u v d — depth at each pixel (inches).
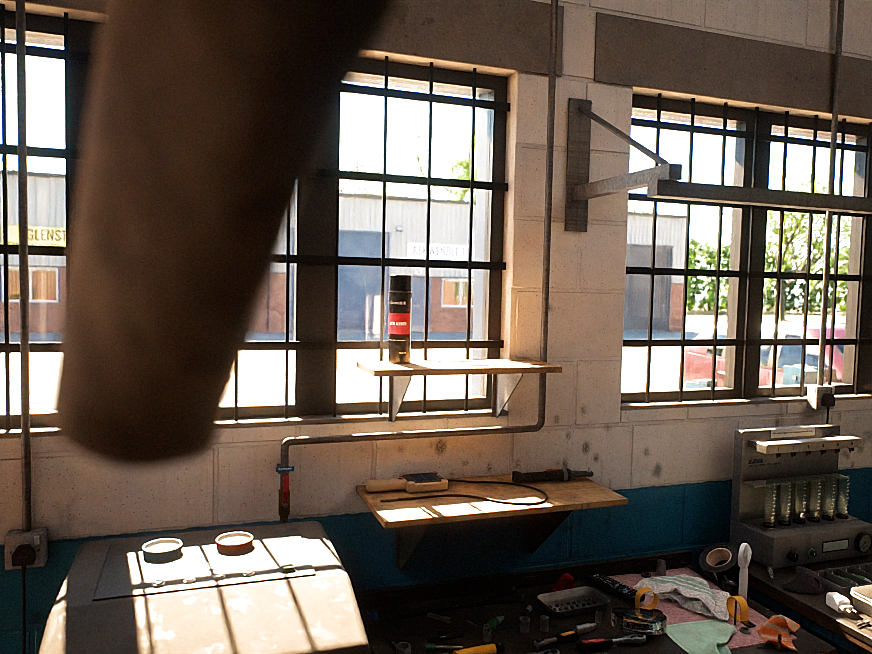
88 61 70.24
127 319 10.02
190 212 9.35
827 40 100.01
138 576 57.97
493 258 87.89
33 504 69.80
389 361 78.49
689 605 82.01
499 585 85.63
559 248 87.63
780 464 96.15
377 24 9.05
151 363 10.05
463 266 85.13
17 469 69.01
